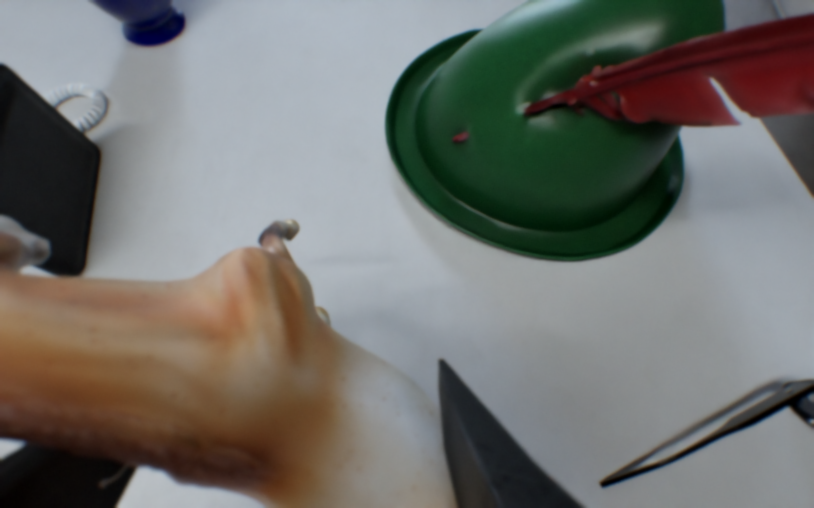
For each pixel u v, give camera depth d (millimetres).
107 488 83
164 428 67
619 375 254
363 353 107
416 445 89
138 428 64
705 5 198
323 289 273
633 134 226
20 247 78
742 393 251
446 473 90
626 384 252
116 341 67
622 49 207
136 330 71
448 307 269
